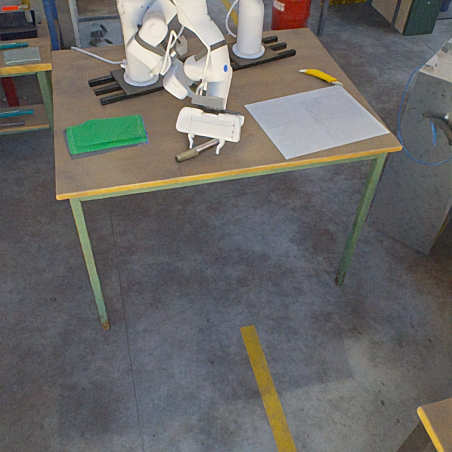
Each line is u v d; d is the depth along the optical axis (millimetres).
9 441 1724
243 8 1849
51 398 1832
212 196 2589
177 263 2279
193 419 1792
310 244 2378
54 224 2427
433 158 2049
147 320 2069
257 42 1941
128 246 2342
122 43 3301
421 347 2014
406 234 2359
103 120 1669
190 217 2481
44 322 2051
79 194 1460
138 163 1550
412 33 3871
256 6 1836
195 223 2454
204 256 2312
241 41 1941
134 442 1732
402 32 3887
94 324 2050
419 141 2046
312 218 2497
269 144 1632
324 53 2058
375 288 2210
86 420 1780
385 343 2022
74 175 1505
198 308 2115
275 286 2204
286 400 1848
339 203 2576
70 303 2117
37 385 1865
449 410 879
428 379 1919
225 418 1797
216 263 2285
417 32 3876
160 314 2091
